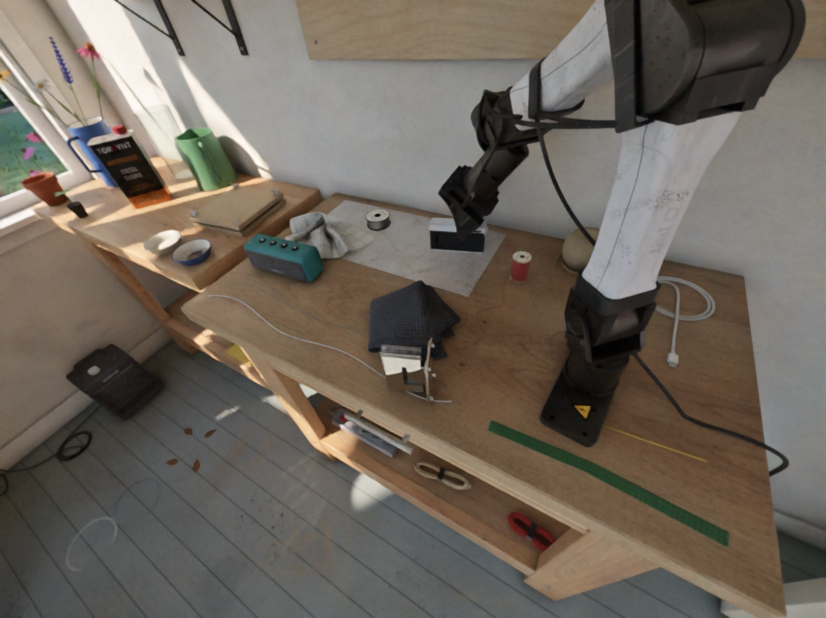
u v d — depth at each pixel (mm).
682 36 217
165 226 941
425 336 527
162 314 1480
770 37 223
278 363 593
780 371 680
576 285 403
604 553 522
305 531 1090
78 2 1004
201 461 1286
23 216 1155
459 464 587
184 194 1078
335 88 764
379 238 794
